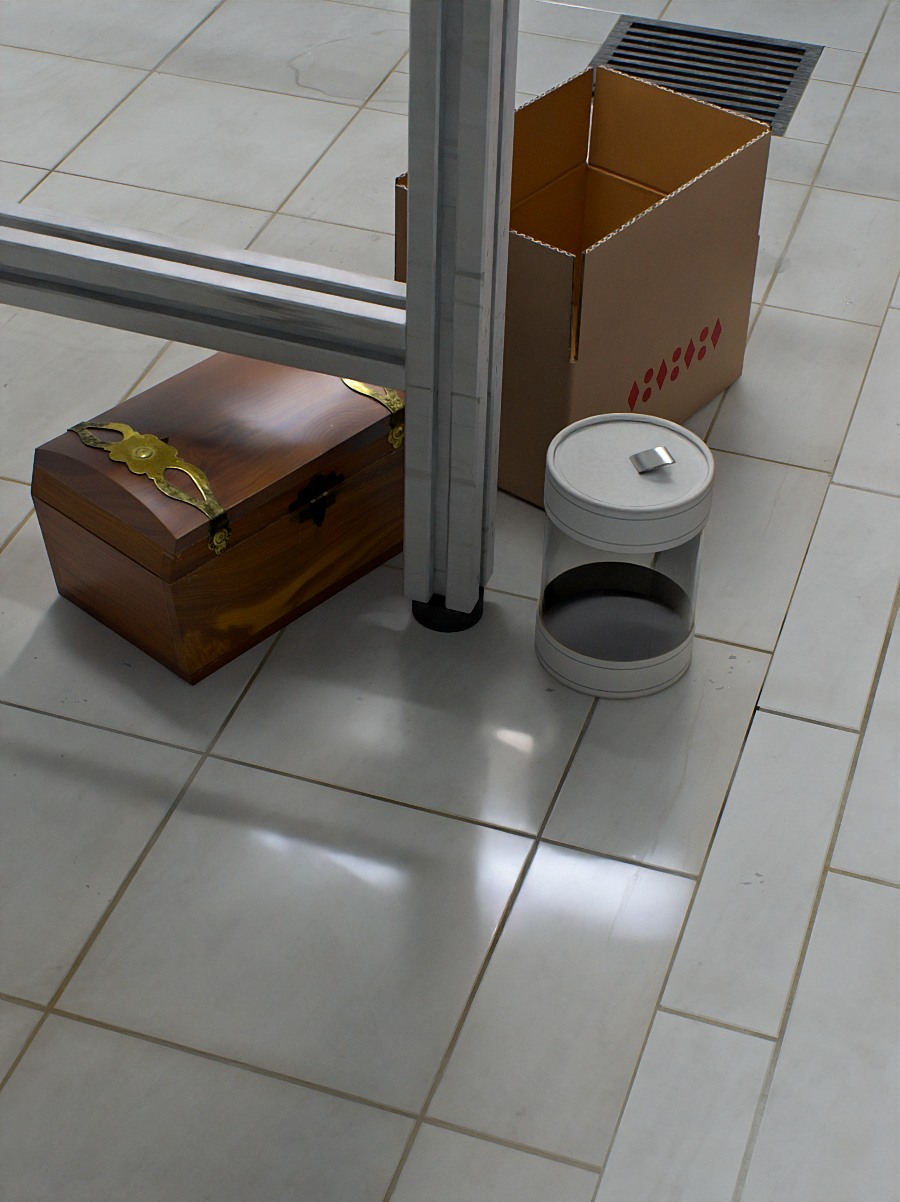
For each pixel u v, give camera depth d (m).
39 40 2.012
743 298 1.530
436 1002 1.119
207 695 1.301
